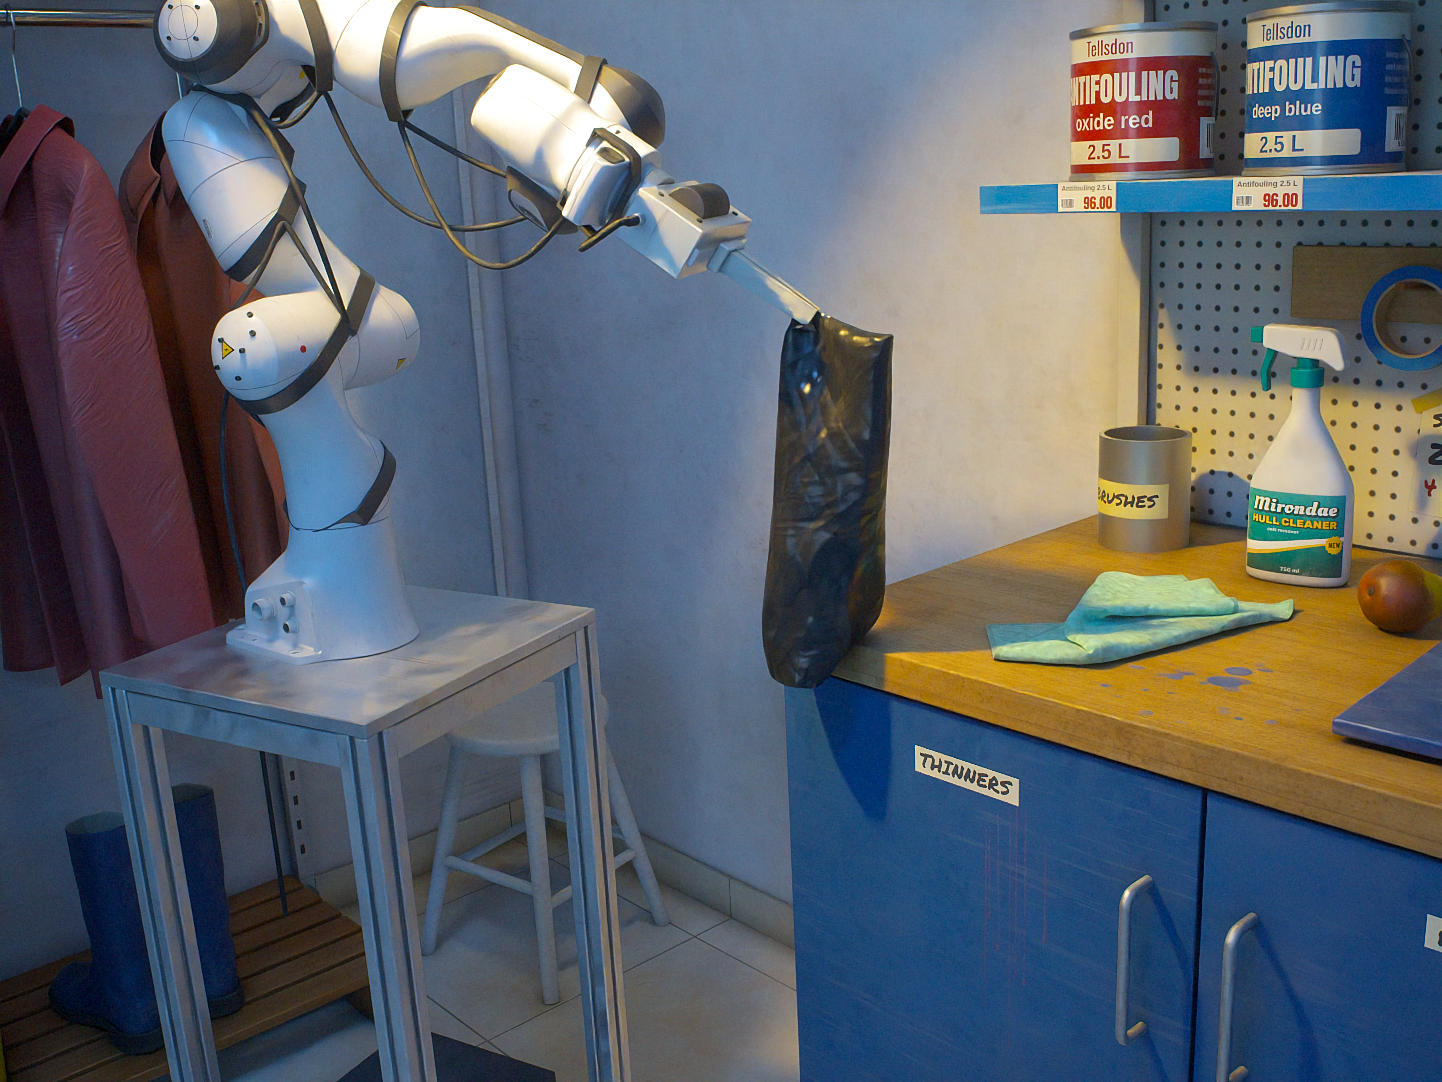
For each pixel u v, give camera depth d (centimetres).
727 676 252.1
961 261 195.4
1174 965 116.9
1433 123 145.5
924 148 196.1
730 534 243.6
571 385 269.1
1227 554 160.6
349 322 146.8
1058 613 142.7
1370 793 100.4
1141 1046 121.2
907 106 196.8
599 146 127.3
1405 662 124.2
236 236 145.9
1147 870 117.1
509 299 278.7
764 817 252.5
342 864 275.0
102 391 171.1
